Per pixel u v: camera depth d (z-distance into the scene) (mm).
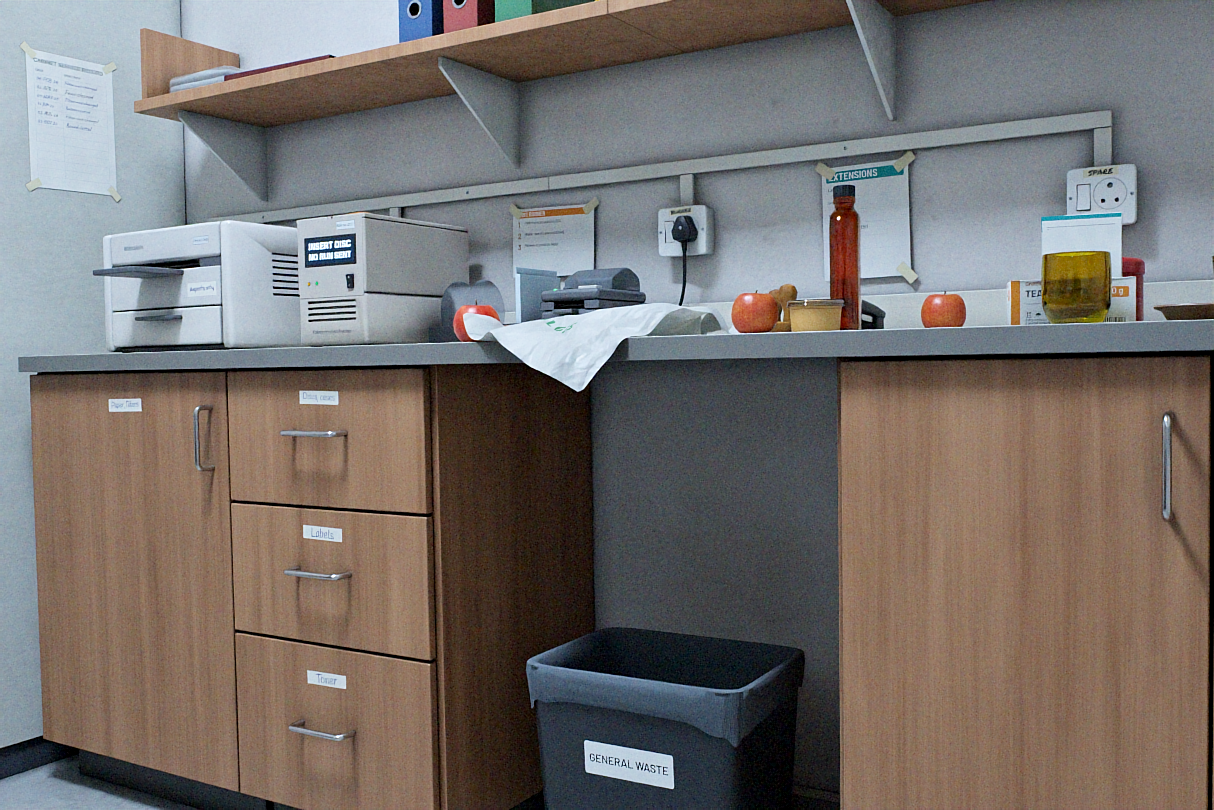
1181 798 1239
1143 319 1571
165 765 2151
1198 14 1625
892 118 1838
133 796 2284
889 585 1402
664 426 2109
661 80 2084
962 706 1361
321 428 1899
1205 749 1225
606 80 2145
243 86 2252
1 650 2379
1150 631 1249
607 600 2190
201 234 2178
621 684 1654
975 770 1356
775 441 1995
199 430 2060
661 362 2107
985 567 1340
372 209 2439
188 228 2198
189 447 2077
